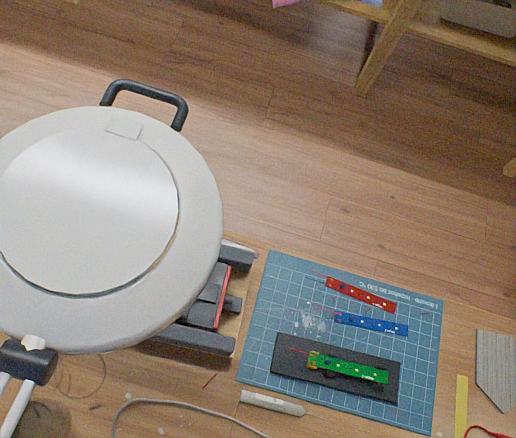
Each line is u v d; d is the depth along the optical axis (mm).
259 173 1734
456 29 1658
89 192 329
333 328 742
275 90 1882
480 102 2005
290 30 2008
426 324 766
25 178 327
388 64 2013
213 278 692
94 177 333
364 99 1926
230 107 1823
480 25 1649
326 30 2036
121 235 321
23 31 1821
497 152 1919
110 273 311
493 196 1837
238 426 674
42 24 1845
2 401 645
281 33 1995
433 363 743
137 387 675
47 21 1854
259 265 767
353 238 1689
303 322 739
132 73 1819
